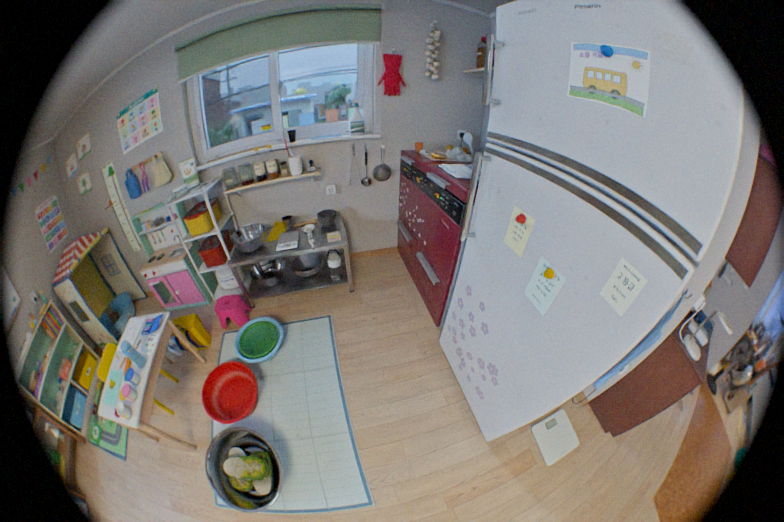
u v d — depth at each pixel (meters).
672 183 0.157
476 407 0.975
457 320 1.093
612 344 0.327
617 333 0.315
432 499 0.694
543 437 0.858
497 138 0.581
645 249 0.243
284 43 0.815
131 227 1.082
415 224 1.519
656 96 0.113
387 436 0.963
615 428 0.696
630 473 0.466
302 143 1.295
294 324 1.492
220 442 0.702
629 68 0.131
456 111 1.455
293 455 0.827
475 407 0.985
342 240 1.494
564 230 0.441
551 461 0.735
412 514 0.633
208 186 1.092
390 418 1.043
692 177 0.112
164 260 1.204
